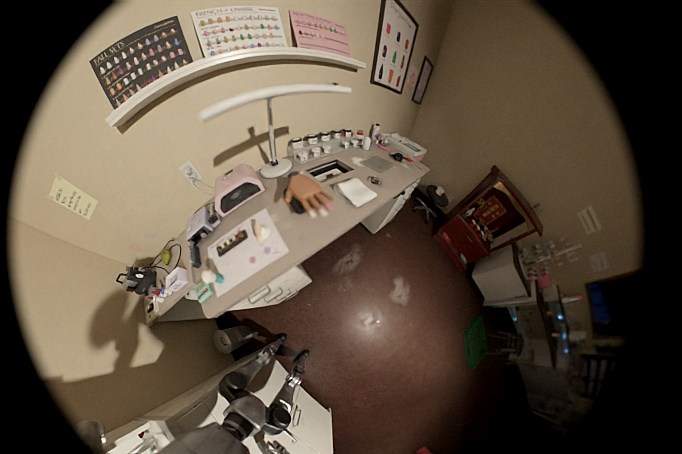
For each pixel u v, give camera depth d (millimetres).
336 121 563
